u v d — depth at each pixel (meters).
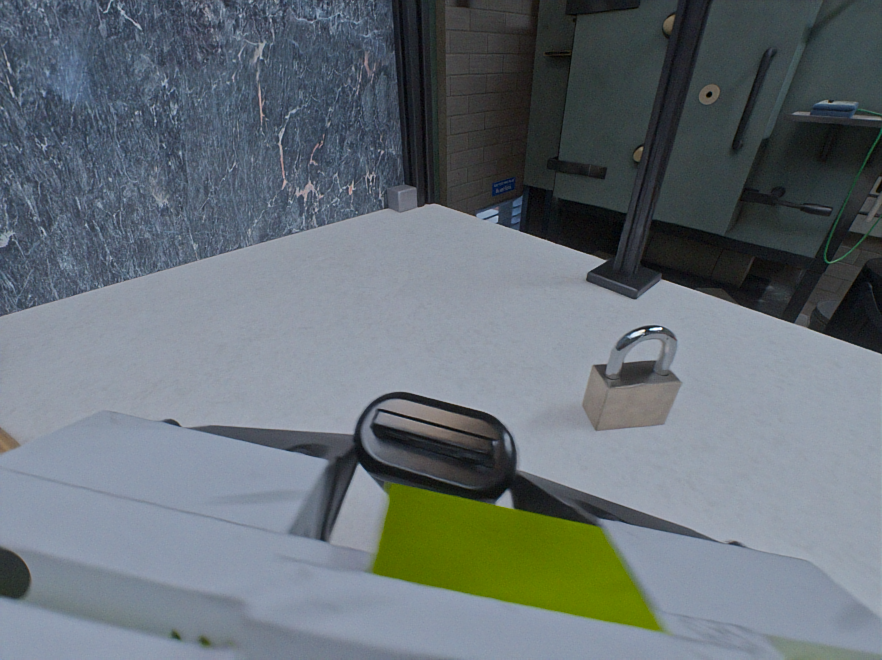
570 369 0.312
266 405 0.286
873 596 0.173
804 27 0.886
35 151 0.372
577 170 1.434
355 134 0.587
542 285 0.431
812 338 0.339
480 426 0.111
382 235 0.571
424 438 0.100
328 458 0.078
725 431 0.256
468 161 1.787
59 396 0.298
